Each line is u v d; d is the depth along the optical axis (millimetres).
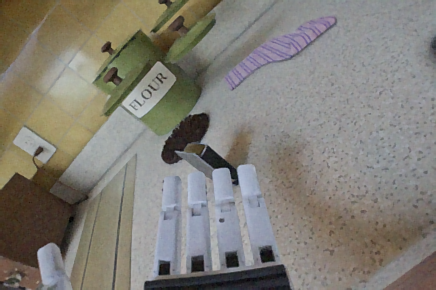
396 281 239
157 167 470
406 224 137
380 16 278
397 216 144
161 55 496
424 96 178
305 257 173
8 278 446
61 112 628
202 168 277
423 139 160
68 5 518
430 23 216
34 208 578
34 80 573
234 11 604
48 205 623
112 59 437
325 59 307
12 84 562
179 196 183
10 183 569
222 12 599
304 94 294
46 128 636
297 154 244
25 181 613
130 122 677
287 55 375
